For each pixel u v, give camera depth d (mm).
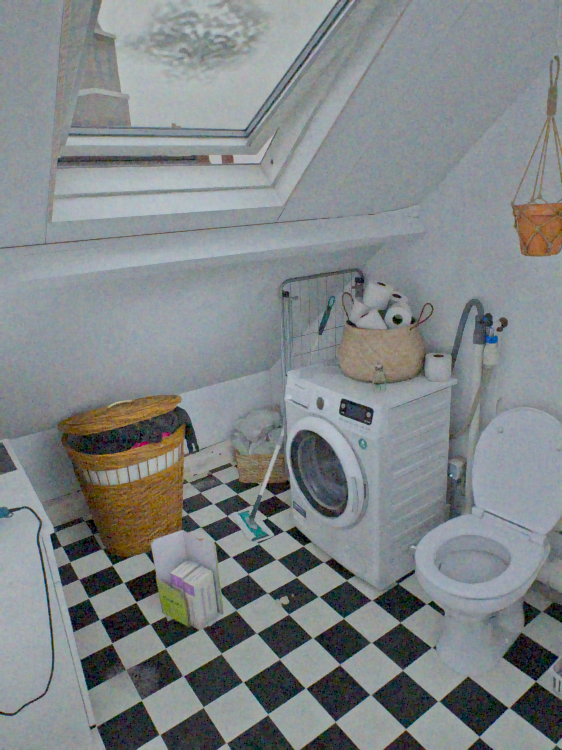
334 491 2412
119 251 1516
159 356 2487
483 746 1564
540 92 1702
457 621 1762
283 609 2145
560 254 1773
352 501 2073
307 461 2406
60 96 1045
